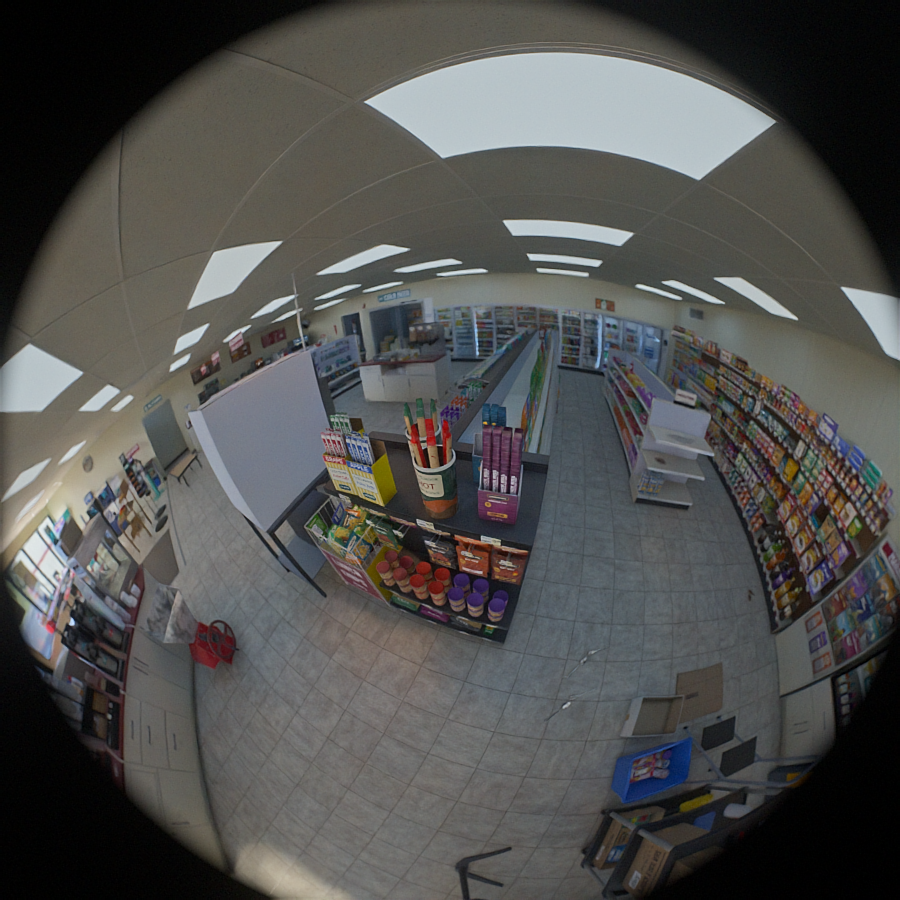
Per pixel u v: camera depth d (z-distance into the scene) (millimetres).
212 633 917
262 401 1100
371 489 840
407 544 1660
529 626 1491
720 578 1201
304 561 1778
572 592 1656
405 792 411
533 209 1111
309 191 498
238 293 1460
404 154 427
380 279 4386
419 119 207
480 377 2242
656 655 976
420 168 569
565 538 2106
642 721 578
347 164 397
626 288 4249
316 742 626
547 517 2341
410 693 1111
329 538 1422
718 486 2156
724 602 988
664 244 967
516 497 695
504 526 758
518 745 727
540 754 633
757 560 1026
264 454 1169
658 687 749
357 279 3664
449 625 1448
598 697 890
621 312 4706
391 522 1279
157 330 712
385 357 4620
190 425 4379
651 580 1528
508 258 3265
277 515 1288
